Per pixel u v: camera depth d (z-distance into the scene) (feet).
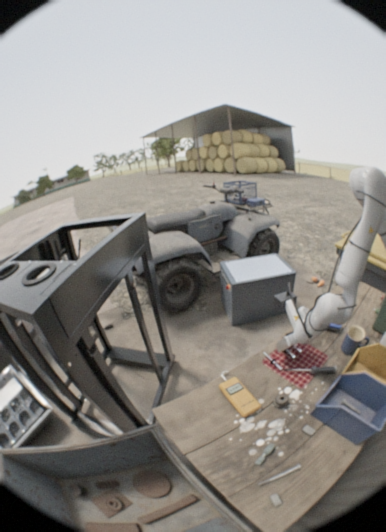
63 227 4.148
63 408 3.046
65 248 4.169
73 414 3.285
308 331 1.689
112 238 2.751
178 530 0.911
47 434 2.750
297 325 1.915
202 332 6.661
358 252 1.212
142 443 2.181
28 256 3.091
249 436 1.383
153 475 2.174
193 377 5.106
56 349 1.549
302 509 0.419
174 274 6.870
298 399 1.648
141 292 8.972
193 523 1.078
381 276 2.916
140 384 4.915
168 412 1.737
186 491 1.861
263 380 1.991
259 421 1.525
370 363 1.583
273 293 6.500
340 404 1.368
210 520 1.110
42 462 1.276
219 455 1.227
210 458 1.204
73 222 4.024
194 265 7.308
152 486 1.899
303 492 0.590
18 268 2.180
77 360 1.830
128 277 3.367
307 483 0.669
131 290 3.668
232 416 1.637
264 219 8.682
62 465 1.497
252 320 6.829
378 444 1.064
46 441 2.521
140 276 9.845
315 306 1.708
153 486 1.901
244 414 1.571
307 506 0.429
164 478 2.122
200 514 1.288
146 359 5.372
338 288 3.226
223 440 1.387
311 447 1.047
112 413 2.224
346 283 1.299
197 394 1.938
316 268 9.299
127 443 2.035
